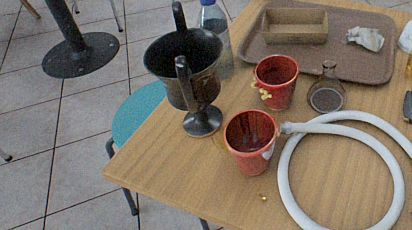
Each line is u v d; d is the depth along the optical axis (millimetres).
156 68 598
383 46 902
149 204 1303
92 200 1311
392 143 679
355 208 580
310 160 648
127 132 1027
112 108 1650
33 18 2194
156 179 614
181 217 1268
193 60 666
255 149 650
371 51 886
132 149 659
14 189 1339
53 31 2095
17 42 2011
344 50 887
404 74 825
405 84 803
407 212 577
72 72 1818
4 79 1784
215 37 629
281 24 966
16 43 2004
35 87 1745
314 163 643
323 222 562
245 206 580
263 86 672
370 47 878
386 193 601
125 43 2020
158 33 2097
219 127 702
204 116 689
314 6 1016
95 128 1561
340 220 565
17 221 1249
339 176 624
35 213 1271
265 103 731
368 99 766
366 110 742
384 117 728
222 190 600
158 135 685
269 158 597
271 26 958
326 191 602
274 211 574
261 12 982
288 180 617
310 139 683
